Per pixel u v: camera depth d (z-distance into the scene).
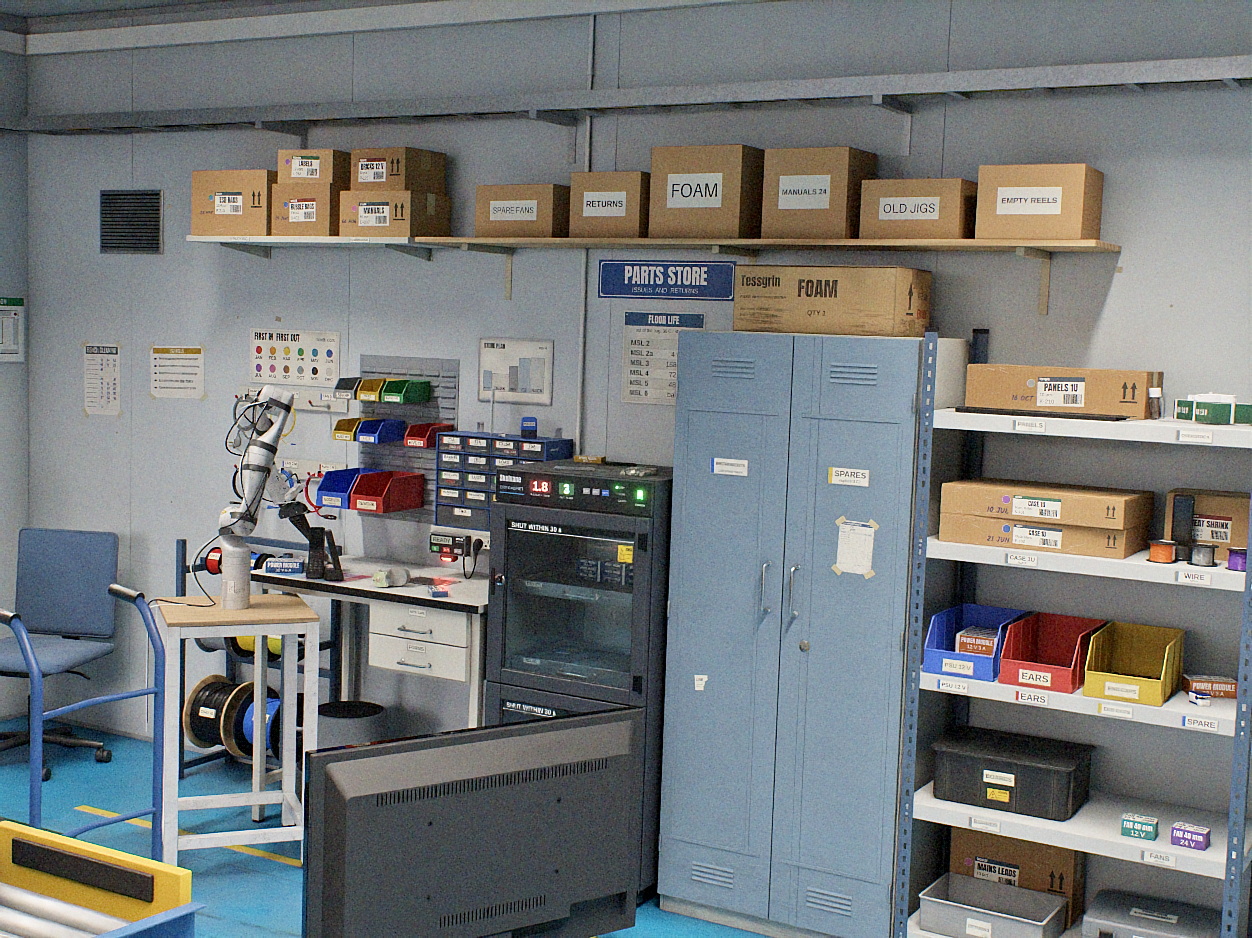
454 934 4.242
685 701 4.854
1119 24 4.538
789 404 4.619
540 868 4.383
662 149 5.010
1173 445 4.535
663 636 4.902
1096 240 4.322
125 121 6.197
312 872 4.035
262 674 5.625
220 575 6.426
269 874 5.164
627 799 4.534
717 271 5.217
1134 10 4.515
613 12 5.326
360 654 6.085
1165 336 4.527
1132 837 4.250
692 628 4.826
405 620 5.247
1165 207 4.506
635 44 5.323
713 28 5.175
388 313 5.915
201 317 6.389
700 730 4.834
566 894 4.442
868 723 4.558
